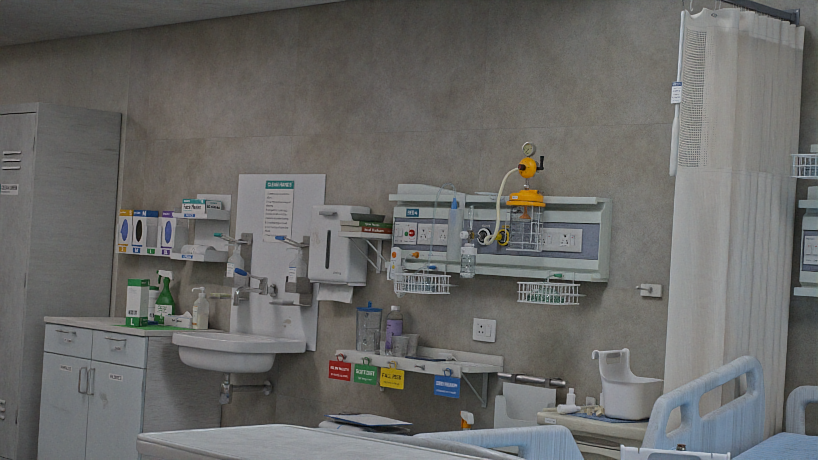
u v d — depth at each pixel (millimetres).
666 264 5013
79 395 6871
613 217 5192
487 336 5594
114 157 7546
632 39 5175
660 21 5090
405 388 5920
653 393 4688
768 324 4538
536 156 5475
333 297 6173
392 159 6053
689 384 4110
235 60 6887
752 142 4454
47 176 7269
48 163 7271
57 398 7015
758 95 4471
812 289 4488
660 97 5072
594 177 5266
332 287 6197
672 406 4022
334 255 6109
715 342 4338
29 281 7214
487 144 5663
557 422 4667
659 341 5017
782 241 4589
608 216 5181
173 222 7052
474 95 5729
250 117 6777
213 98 6999
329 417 6252
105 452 6681
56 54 8104
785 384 4650
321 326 6324
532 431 3598
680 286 4382
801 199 4646
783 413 4650
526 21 5550
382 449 2658
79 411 6863
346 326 6205
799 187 4653
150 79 7405
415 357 5650
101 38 7769
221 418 6811
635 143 5140
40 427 7115
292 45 6580
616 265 5171
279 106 6624
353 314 6177
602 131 5251
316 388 6325
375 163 6129
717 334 4339
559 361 5337
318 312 6344
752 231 4464
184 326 6851
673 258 4317
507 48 5614
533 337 5435
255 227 6693
